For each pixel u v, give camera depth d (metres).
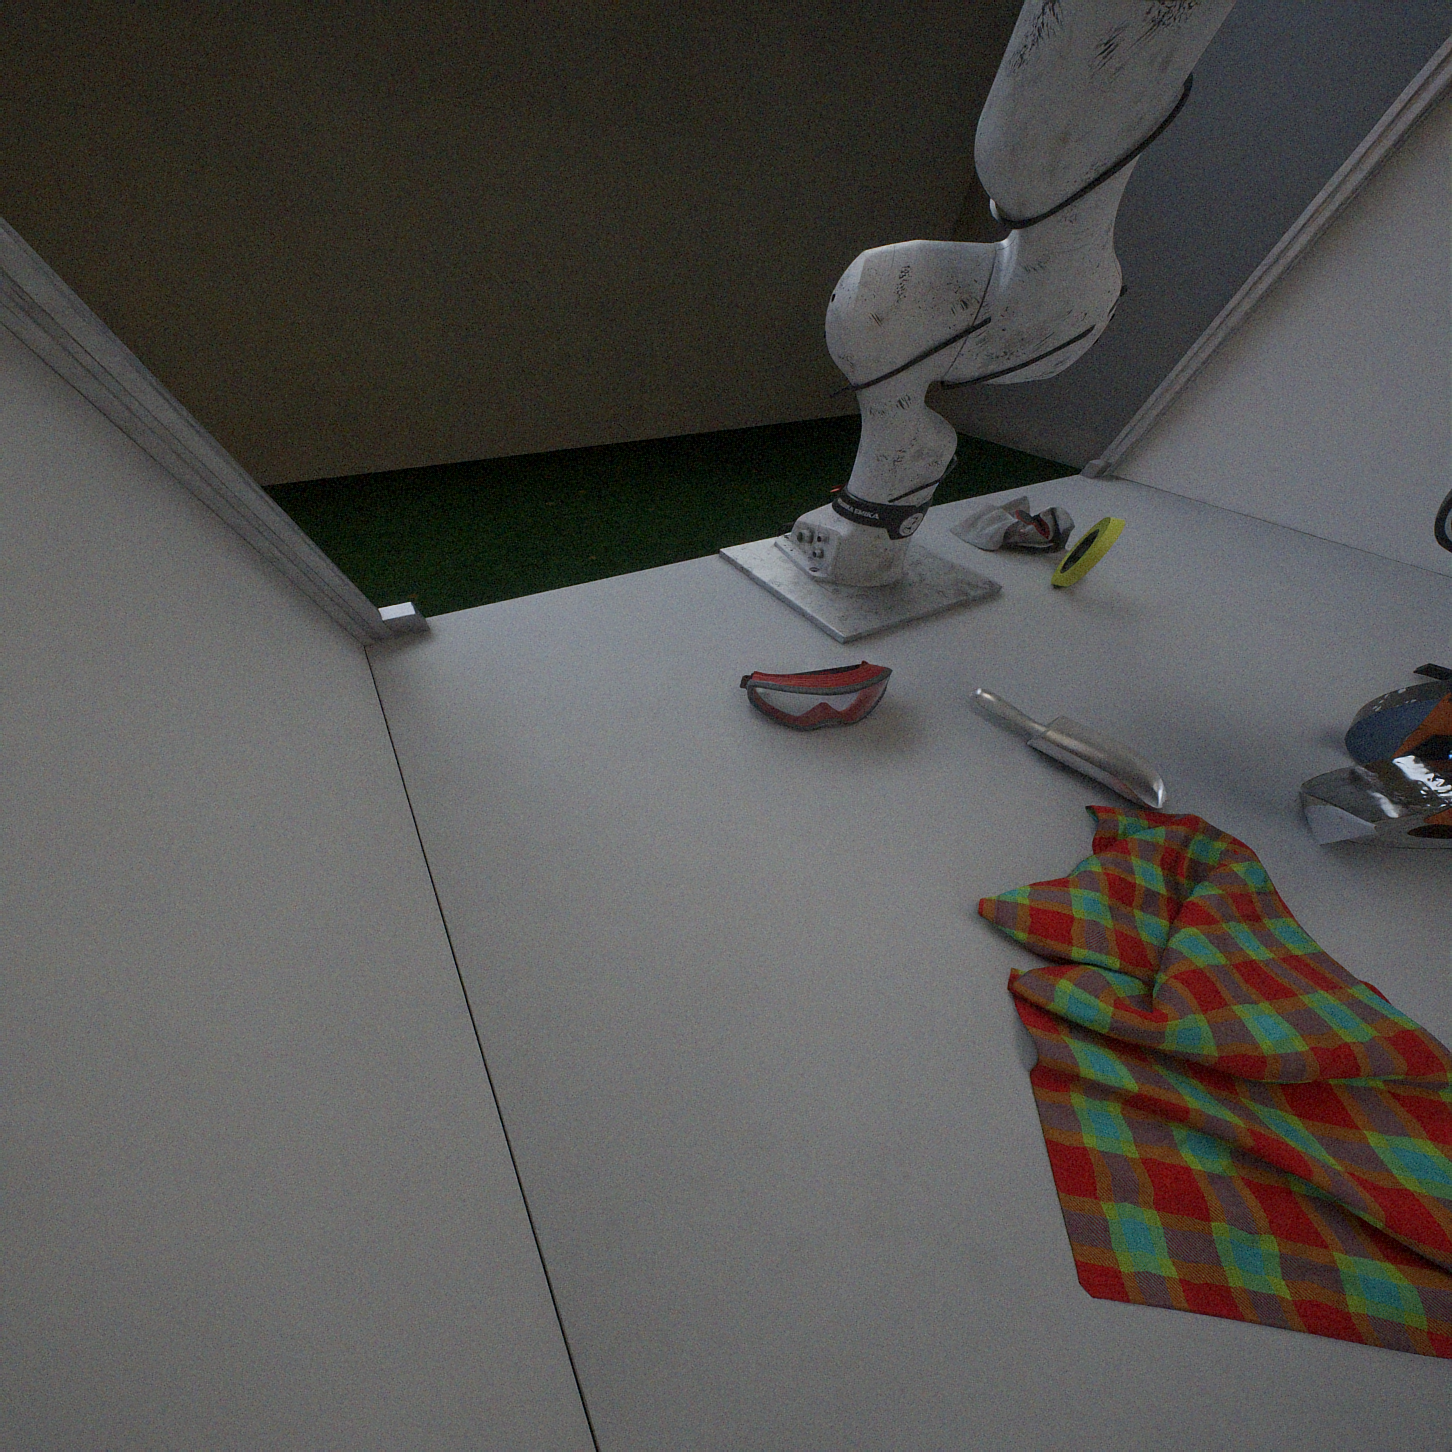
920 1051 0.293
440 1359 0.156
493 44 1.673
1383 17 1.653
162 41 1.413
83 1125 0.111
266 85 1.544
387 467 2.615
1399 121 0.604
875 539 0.593
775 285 2.755
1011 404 3.207
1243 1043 0.265
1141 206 2.308
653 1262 0.229
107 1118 0.116
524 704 0.493
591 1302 0.220
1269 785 0.451
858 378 0.450
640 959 0.324
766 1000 0.309
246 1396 0.110
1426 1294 0.221
